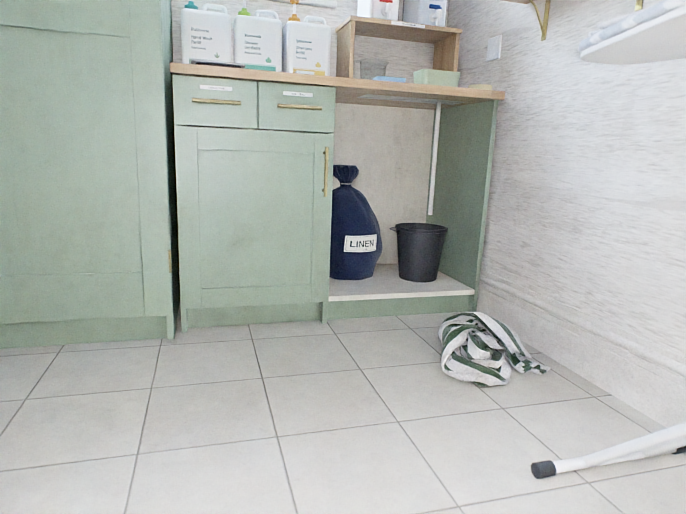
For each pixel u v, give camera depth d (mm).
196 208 1598
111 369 1397
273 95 1587
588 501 931
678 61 1173
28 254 1444
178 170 1557
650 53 954
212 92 1533
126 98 1424
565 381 1439
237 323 1788
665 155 1212
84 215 1463
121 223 1496
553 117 1595
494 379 1364
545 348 1632
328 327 1806
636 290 1302
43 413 1157
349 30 1930
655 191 1241
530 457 1062
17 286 1449
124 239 1509
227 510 870
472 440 1117
